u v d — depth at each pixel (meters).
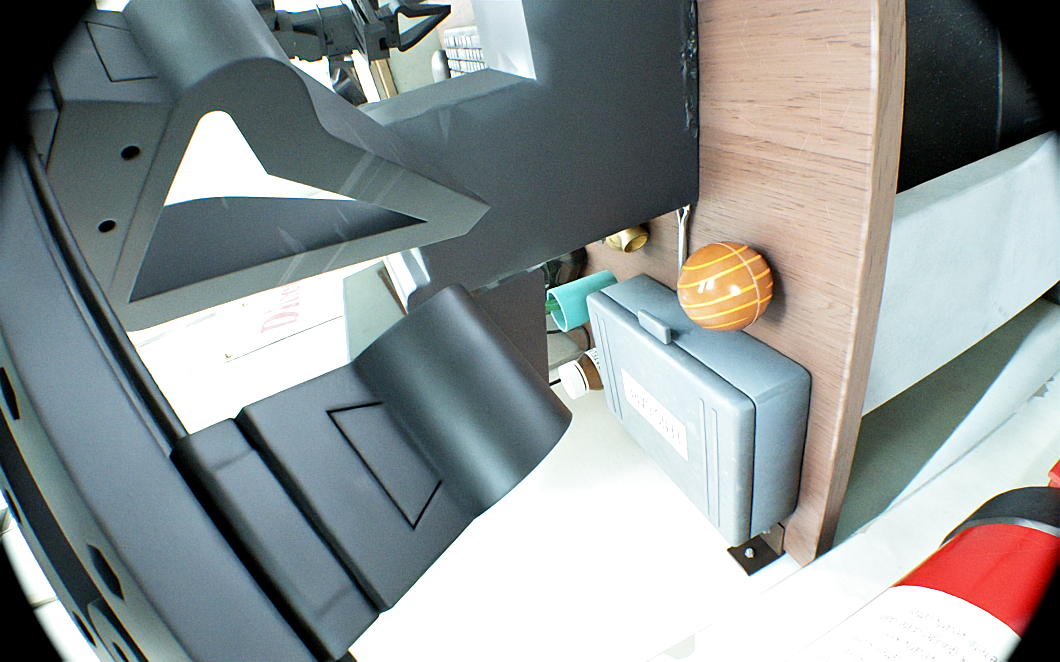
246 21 0.051
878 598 0.219
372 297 0.808
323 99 0.073
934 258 0.345
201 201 0.082
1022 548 0.185
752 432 0.325
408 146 0.094
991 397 0.538
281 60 0.052
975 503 0.364
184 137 0.052
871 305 0.272
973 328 0.421
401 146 0.090
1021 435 0.399
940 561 0.214
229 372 1.097
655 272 0.475
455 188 0.102
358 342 0.674
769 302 0.315
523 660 0.436
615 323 0.441
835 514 0.381
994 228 0.364
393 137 0.090
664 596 0.456
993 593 0.173
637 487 0.572
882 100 0.208
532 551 0.533
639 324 0.415
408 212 0.098
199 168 2.572
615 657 0.420
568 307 0.551
